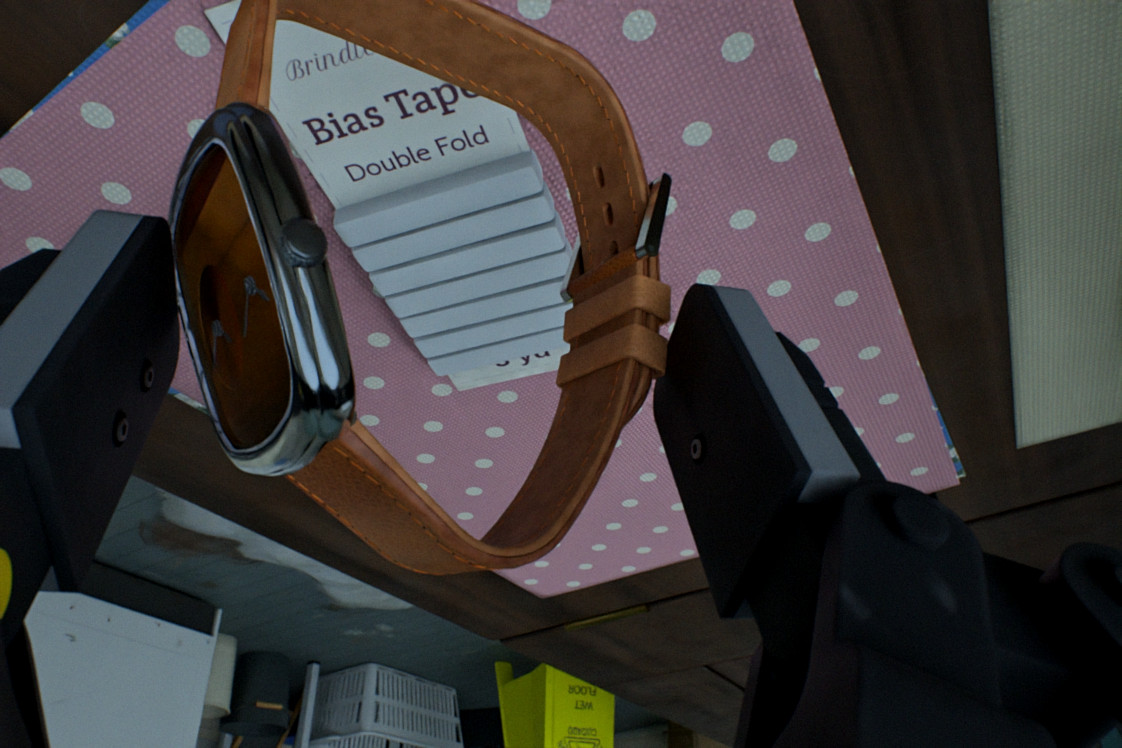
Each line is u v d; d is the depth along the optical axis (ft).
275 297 0.230
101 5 0.475
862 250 0.669
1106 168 0.609
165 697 6.717
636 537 1.115
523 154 0.559
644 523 1.079
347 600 7.501
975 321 0.760
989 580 0.231
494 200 0.573
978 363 0.816
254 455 0.277
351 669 9.465
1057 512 1.122
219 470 0.925
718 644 1.543
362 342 0.740
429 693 9.938
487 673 9.959
